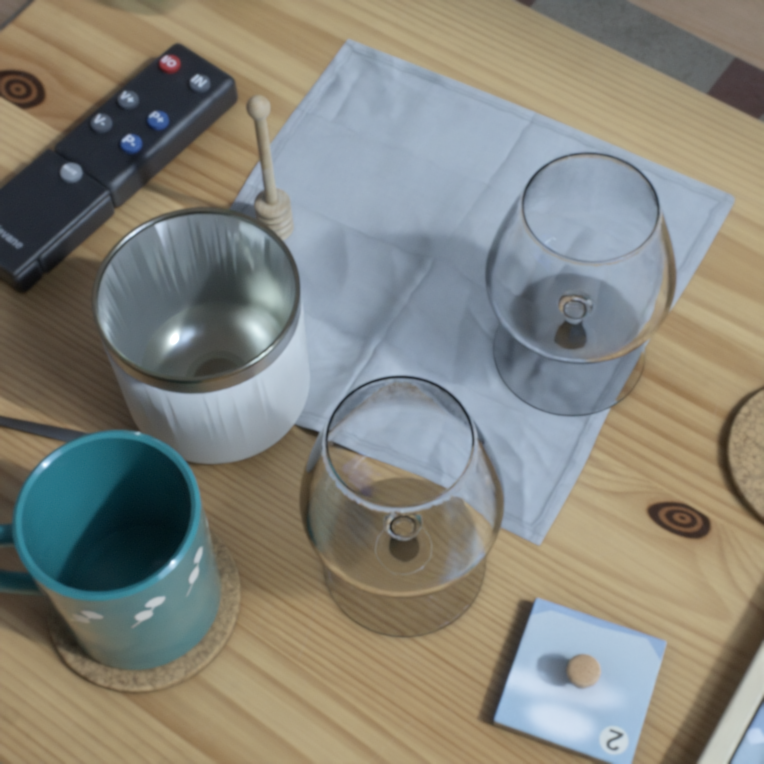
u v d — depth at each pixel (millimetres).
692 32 1513
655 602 734
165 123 862
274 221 831
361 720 709
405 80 905
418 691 715
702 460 772
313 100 899
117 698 718
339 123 889
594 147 875
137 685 715
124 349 755
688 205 852
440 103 895
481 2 936
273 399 739
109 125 863
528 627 720
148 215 861
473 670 720
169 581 647
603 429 783
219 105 883
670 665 718
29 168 852
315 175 871
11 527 662
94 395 802
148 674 717
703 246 838
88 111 901
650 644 714
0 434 792
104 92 908
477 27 926
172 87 879
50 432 788
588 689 704
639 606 734
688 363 802
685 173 865
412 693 715
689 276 828
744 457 766
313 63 915
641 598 736
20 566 754
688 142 876
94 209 843
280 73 912
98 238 854
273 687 718
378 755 701
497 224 849
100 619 655
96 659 716
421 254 837
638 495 764
